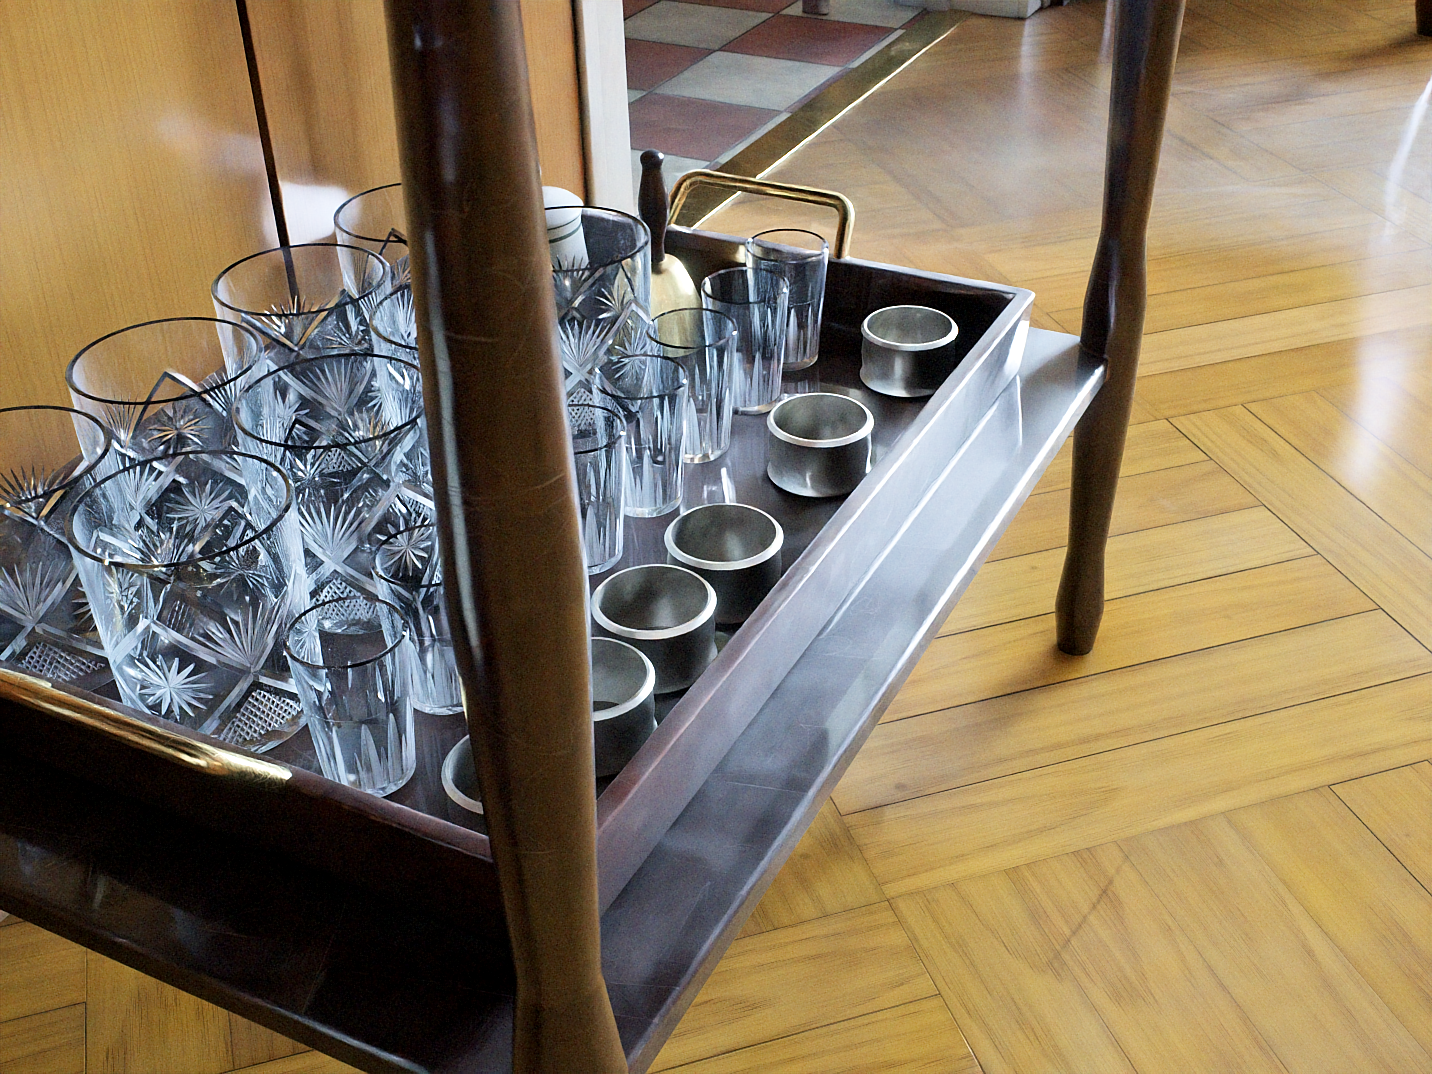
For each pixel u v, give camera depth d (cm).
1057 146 173.1
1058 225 155.7
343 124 96.7
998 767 92.2
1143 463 119.2
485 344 33.2
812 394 78.4
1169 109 181.9
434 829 53.0
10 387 79.4
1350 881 84.4
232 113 88.4
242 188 90.5
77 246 81.1
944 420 76.3
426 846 53.1
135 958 55.5
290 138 93.0
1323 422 123.6
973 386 79.4
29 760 63.1
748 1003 78.6
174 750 52.7
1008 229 155.1
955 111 182.8
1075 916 82.8
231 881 57.5
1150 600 105.2
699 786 60.5
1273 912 82.7
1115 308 87.3
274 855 58.5
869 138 176.3
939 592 71.0
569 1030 44.6
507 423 34.2
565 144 119.0
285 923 55.8
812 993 79.0
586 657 38.8
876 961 80.6
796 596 64.0
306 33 92.1
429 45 30.1
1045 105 183.8
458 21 29.9
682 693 64.5
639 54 202.6
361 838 54.7
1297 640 101.3
